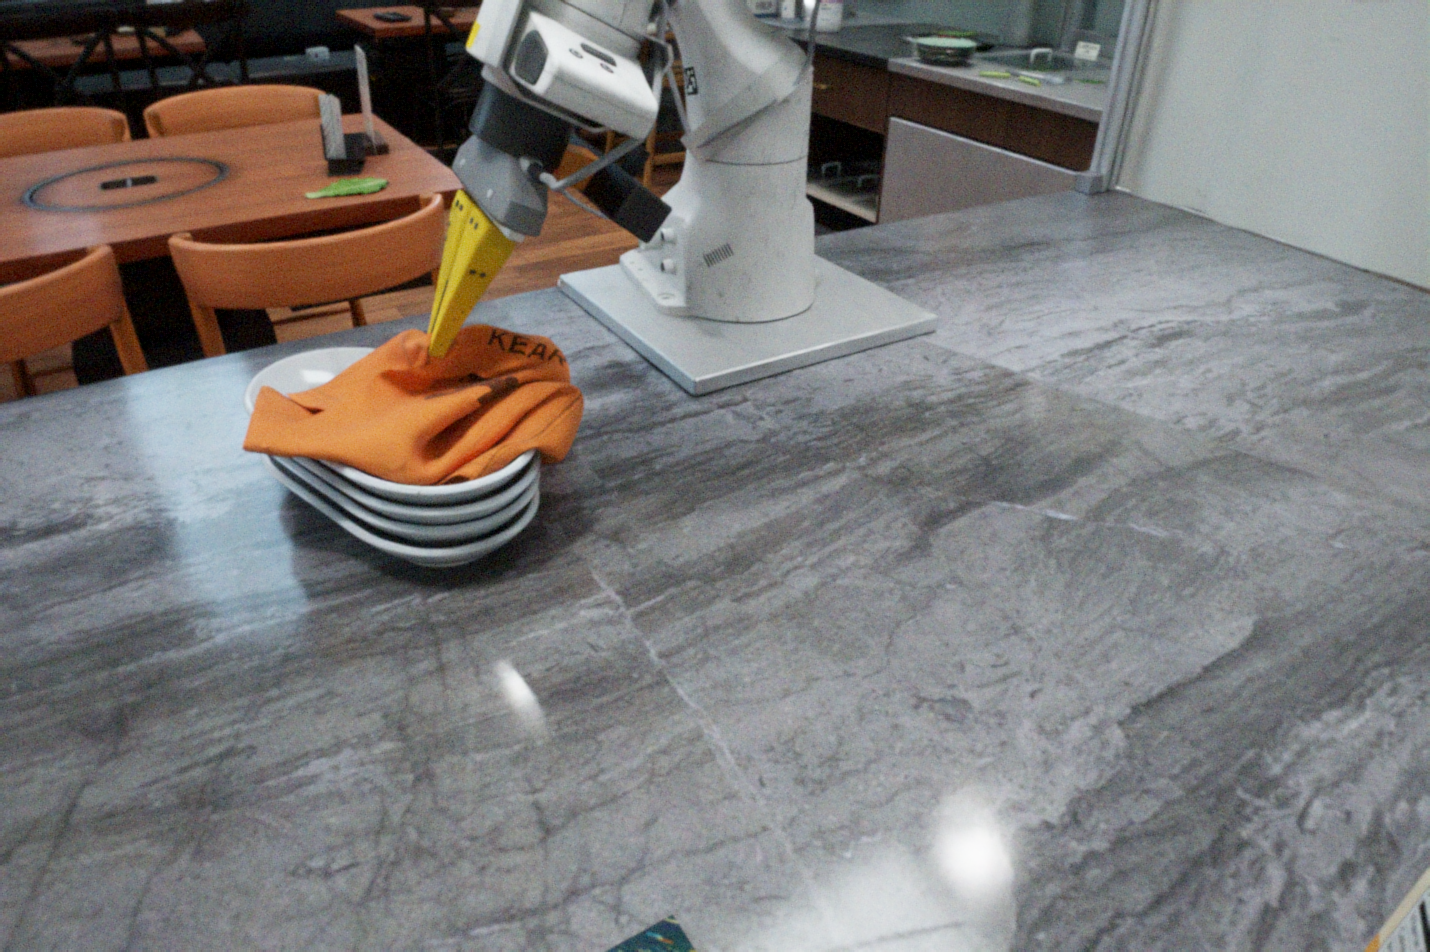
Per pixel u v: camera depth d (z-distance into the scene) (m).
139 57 3.622
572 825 0.411
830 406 0.750
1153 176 1.289
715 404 0.748
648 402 0.748
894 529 0.609
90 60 3.417
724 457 0.680
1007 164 2.231
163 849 0.392
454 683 0.483
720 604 0.542
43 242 1.517
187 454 0.666
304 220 1.673
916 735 0.461
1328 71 1.063
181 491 0.626
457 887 0.383
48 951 0.349
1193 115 1.221
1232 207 1.202
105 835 0.396
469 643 0.508
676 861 0.397
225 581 0.547
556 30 0.456
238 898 0.374
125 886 0.375
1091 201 1.285
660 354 0.789
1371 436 0.733
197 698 0.467
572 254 3.637
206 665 0.487
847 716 0.470
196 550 0.571
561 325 0.874
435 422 0.535
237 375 0.774
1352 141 1.062
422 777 0.431
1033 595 0.555
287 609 0.527
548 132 0.507
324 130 1.844
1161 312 0.942
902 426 0.725
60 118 2.260
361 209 1.720
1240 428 0.737
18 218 1.631
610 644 0.511
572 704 0.473
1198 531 0.614
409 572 0.559
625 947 0.363
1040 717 0.472
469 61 5.050
